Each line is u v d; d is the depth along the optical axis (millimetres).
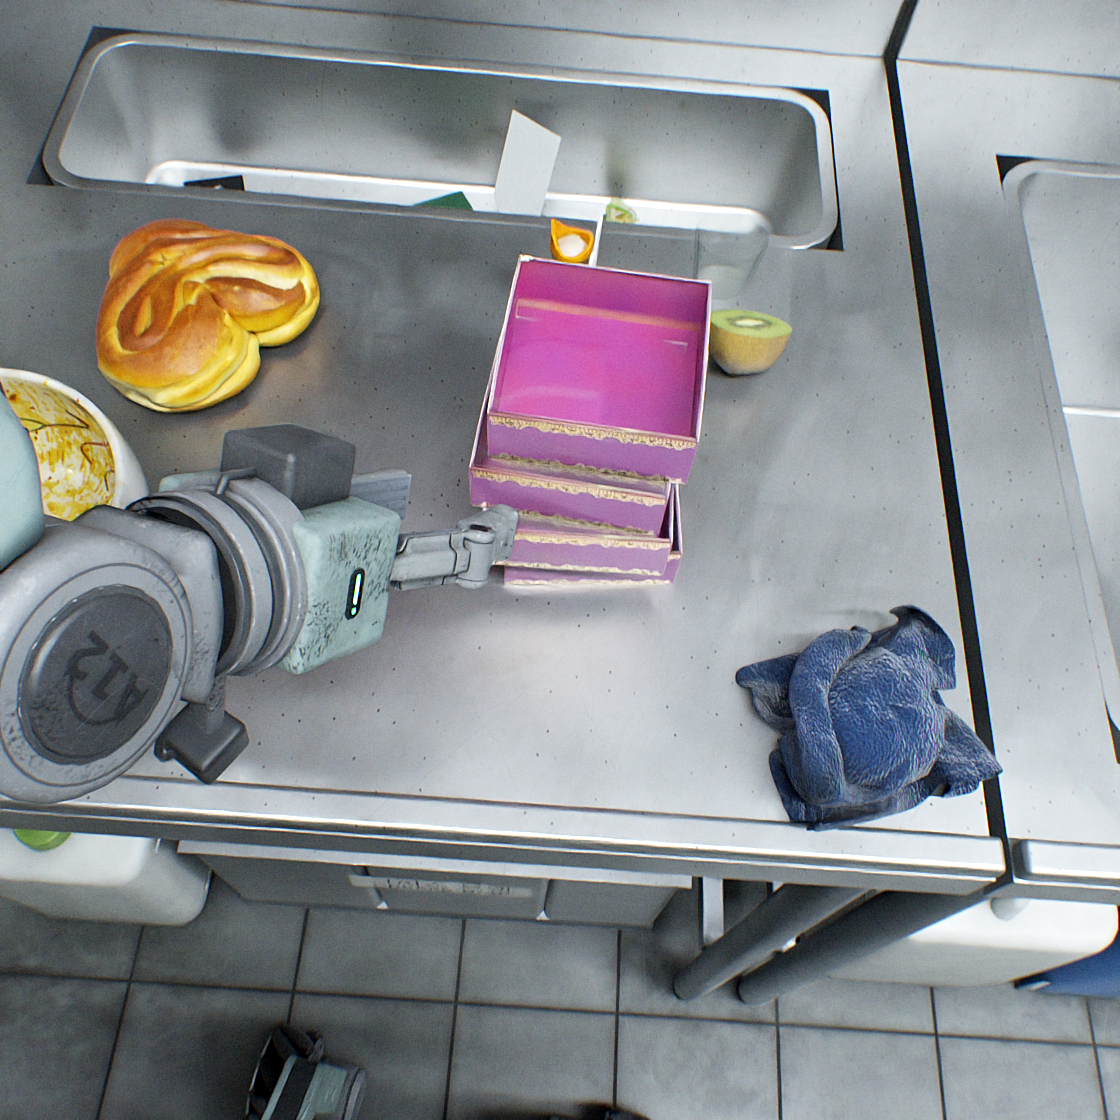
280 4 879
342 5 875
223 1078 1250
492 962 1328
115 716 276
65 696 261
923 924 772
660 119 884
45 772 264
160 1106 1232
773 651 622
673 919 1365
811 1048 1301
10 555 252
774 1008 1321
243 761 573
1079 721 612
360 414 686
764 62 879
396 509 491
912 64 888
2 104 804
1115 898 587
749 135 893
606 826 549
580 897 1187
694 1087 1273
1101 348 1009
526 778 577
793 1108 1268
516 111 885
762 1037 1304
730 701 605
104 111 853
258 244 699
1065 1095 1292
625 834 548
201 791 546
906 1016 1325
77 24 853
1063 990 1291
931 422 709
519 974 1323
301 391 692
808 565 651
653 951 1345
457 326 726
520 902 1234
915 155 835
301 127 910
